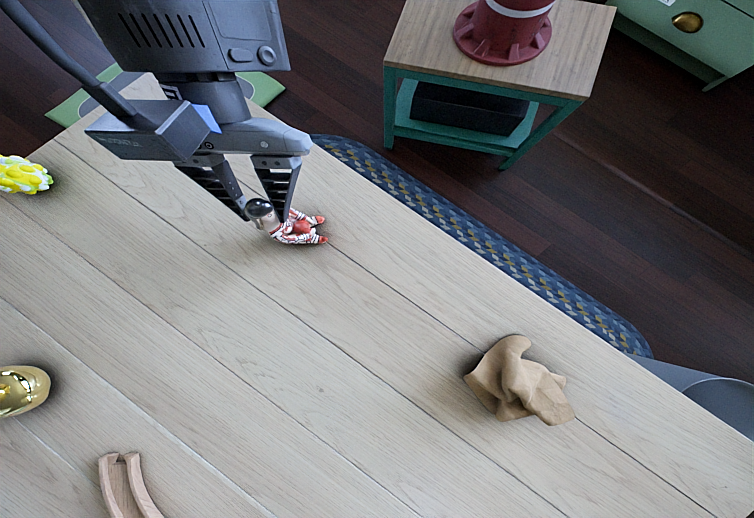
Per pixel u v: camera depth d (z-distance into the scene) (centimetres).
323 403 36.0
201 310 37.3
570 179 95.1
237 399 36.1
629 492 34.6
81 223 38.7
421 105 74.7
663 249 92.5
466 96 71.9
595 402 35.7
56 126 98.7
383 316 37.0
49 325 37.3
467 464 35.1
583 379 36.0
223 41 15.2
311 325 37.0
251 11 15.5
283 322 37.1
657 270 91.8
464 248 37.8
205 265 37.9
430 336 36.7
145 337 37.0
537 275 91.6
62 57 11.3
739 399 64.6
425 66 56.3
